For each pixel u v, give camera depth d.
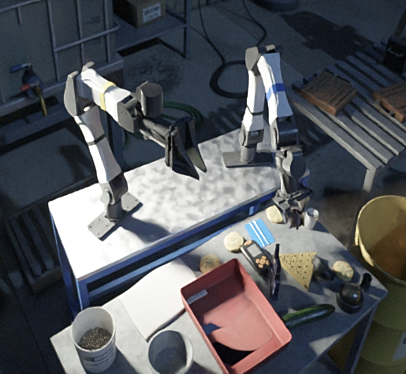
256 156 1.926
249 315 1.489
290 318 1.451
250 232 1.721
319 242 1.707
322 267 1.540
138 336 1.429
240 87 3.519
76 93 1.455
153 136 1.311
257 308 1.507
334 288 1.579
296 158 1.471
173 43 3.892
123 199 1.734
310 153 3.068
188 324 1.466
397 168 3.018
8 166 2.850
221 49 3.866
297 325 1.455
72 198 1.738
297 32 4.130
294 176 1.480
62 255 1.836
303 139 3.158
